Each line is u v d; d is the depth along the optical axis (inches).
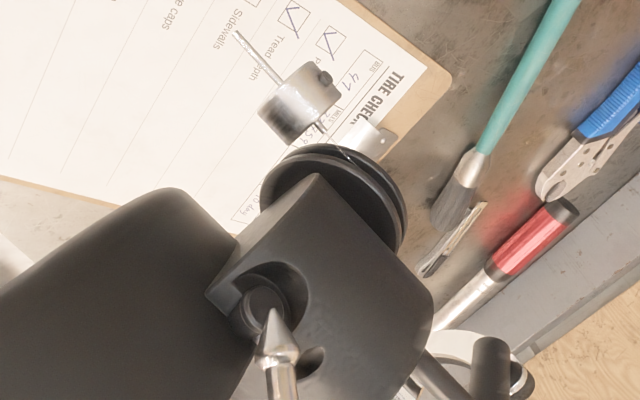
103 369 2.13
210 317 2.67
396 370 3.00
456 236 20.92
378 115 14.63
